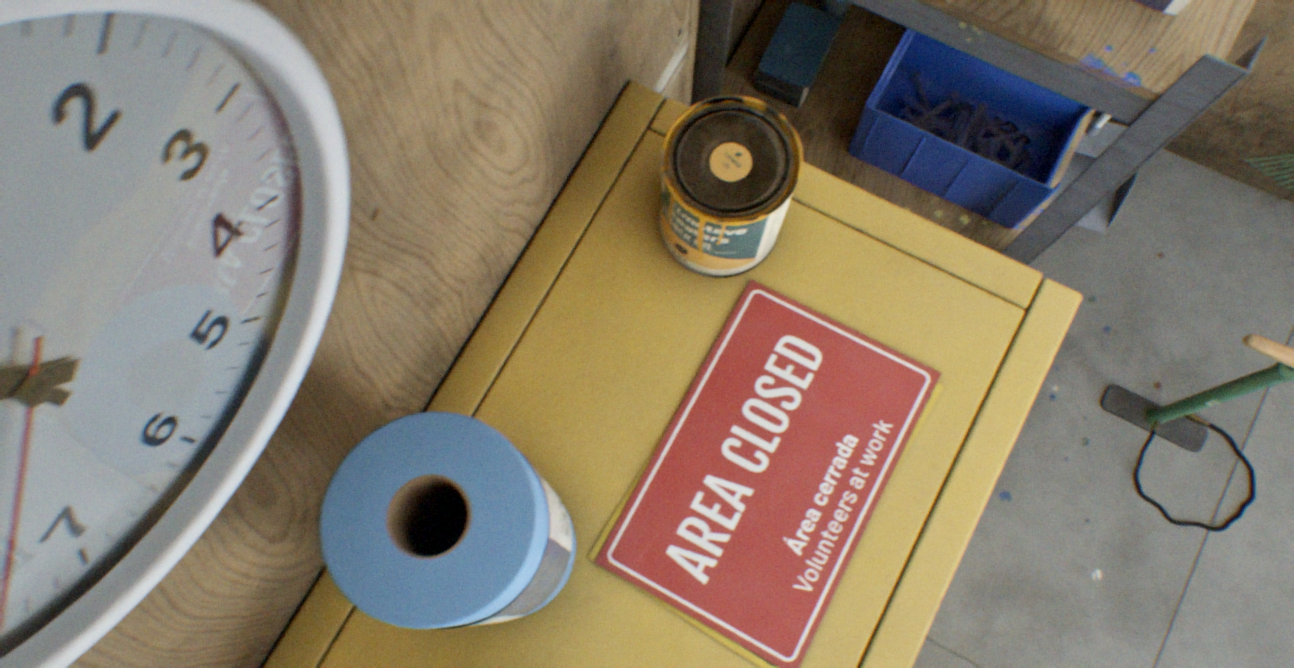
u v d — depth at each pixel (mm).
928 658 2323
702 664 750
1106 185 930
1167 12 814
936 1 826
